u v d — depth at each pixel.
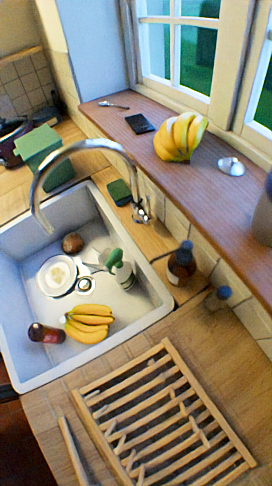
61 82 0.827
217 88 0.453
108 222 0.723
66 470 0.297
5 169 0.876
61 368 0.438
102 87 0.733
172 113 0.624
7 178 0.833
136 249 0.601
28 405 0.378
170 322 0.481
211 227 0.379
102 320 0.653
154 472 0.295
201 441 0.325
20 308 0.660
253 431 0.321
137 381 0.410
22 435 0.922
